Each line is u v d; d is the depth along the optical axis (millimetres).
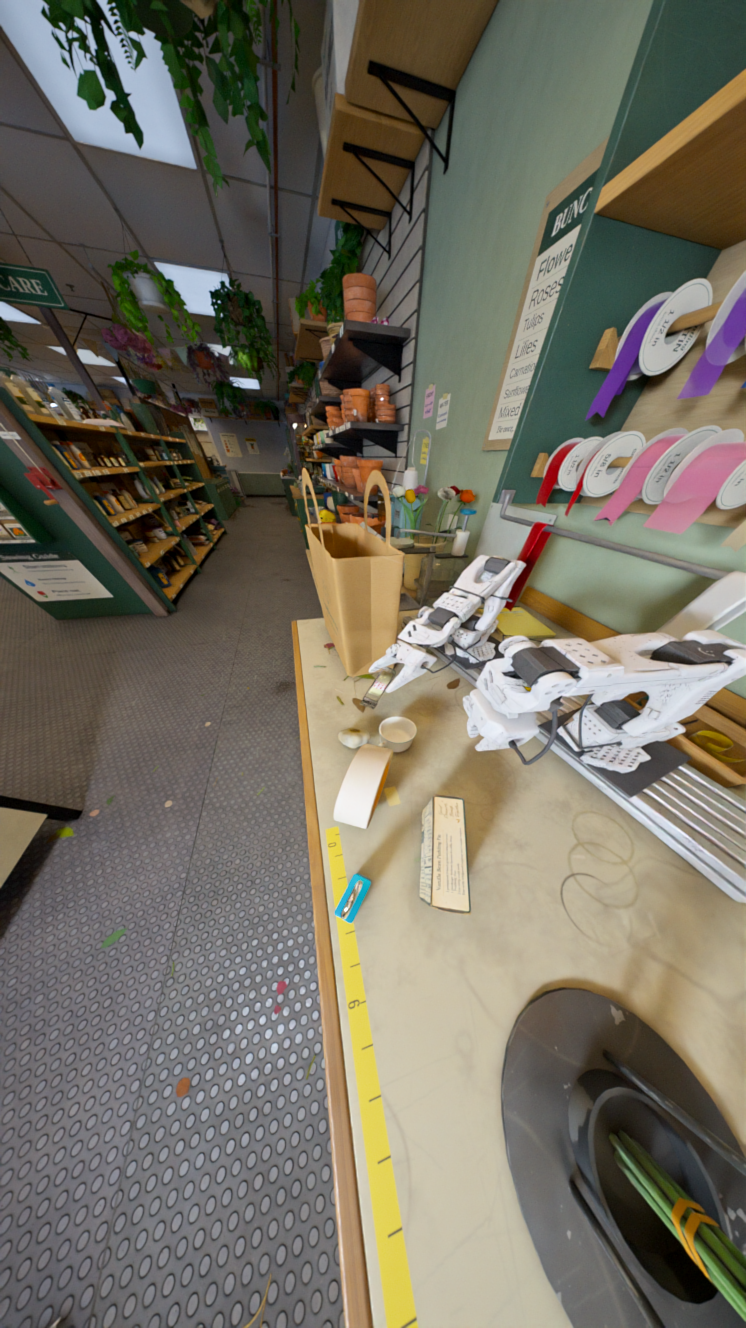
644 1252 154
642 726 271
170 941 792
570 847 323
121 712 1477
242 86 822
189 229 1881
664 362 388
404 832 331
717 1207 156
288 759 1278
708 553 462
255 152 1387
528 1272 153
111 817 1054
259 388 6247
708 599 312
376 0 580
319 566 498
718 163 269
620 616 618
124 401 6736
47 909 839
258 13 637
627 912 278
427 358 1098
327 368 1580
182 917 833
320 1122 583
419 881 293
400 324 1199
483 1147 180
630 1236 158
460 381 945
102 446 2330
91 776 1183
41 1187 523
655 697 256
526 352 684
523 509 803
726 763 414
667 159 267
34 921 817
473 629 465
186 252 2098
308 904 866
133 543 2195
